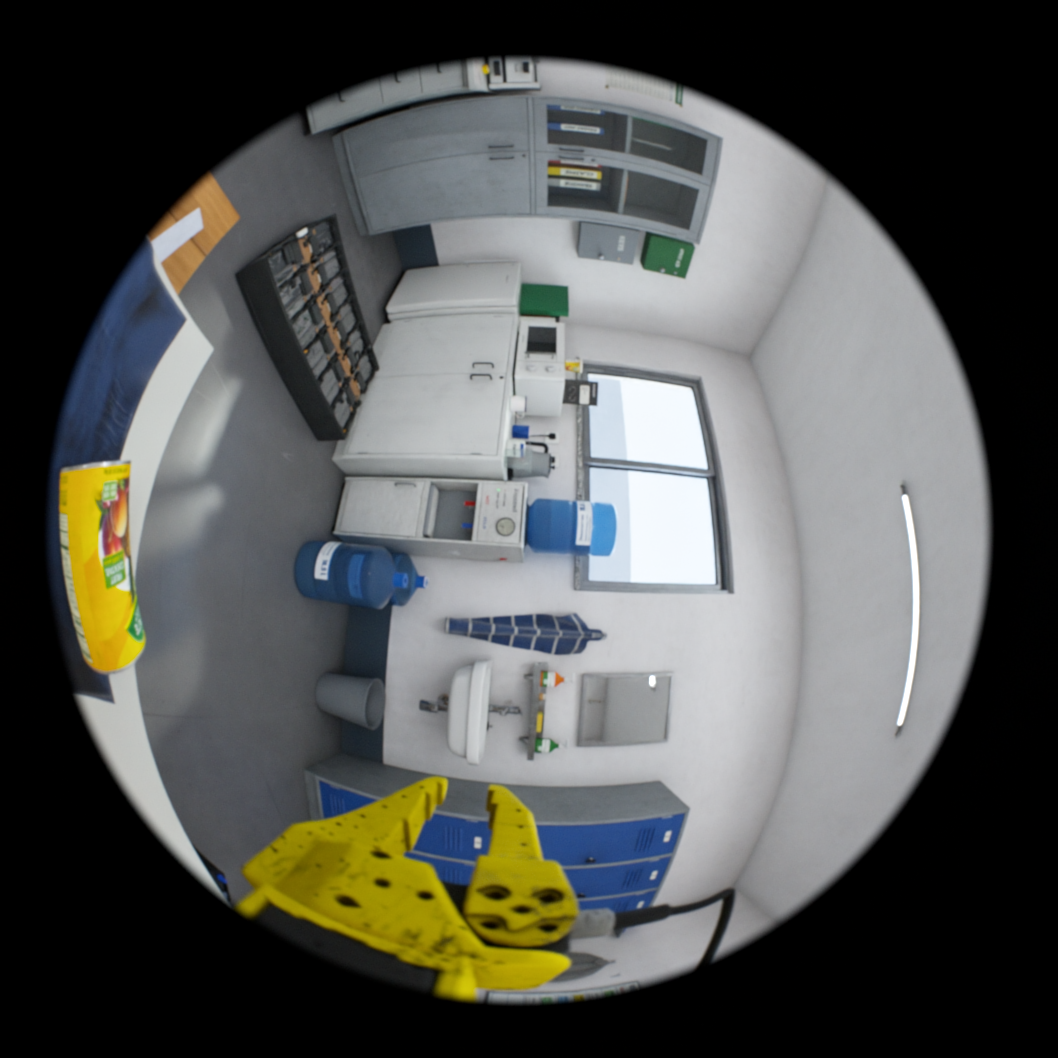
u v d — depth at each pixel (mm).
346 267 1113
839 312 1069
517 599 1881
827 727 1189
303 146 371
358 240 1312
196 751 562
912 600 738
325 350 1190
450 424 1625
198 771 521
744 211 1075
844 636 1294
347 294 1226
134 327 68
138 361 93
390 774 1467
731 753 1544
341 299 1196
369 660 1793
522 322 1889
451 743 1342
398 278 1953
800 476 1884
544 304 2014
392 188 1009
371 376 1654
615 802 1306
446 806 1211
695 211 1008
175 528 666
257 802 775
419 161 857
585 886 984
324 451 1541
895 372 731
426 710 1489
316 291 998
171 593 638
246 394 926
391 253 1735
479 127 660
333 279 1060
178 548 681
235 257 569
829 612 1484
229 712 820
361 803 1152
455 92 339
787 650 1708
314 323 1057
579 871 1025
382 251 1613
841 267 797
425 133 657
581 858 1055
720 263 1613
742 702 1640
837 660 1307
